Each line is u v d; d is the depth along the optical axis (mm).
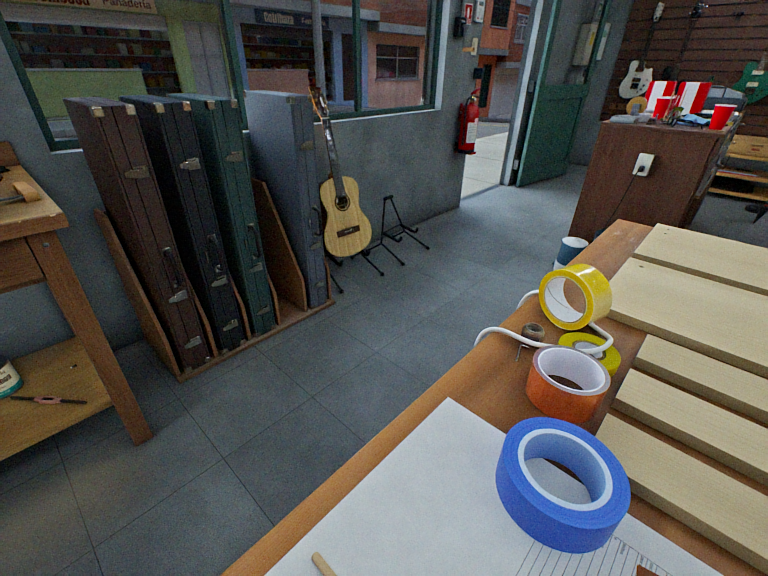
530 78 3848
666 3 4154
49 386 1356
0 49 1210
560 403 460
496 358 571
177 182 1350
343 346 1876
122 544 1098
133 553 1078
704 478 391
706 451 432
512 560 338
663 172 2144
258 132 1807
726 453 418
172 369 1654
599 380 481
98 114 1119
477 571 330
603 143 2293
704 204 3934
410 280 2456
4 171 1237
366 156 2564
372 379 1685
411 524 363
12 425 1210
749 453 417
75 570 1040
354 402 1569
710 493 377
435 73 2854
